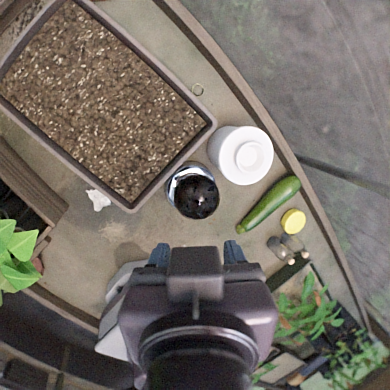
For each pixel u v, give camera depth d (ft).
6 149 1.184
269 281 2.085
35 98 1.069
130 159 1.310
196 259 0.421
